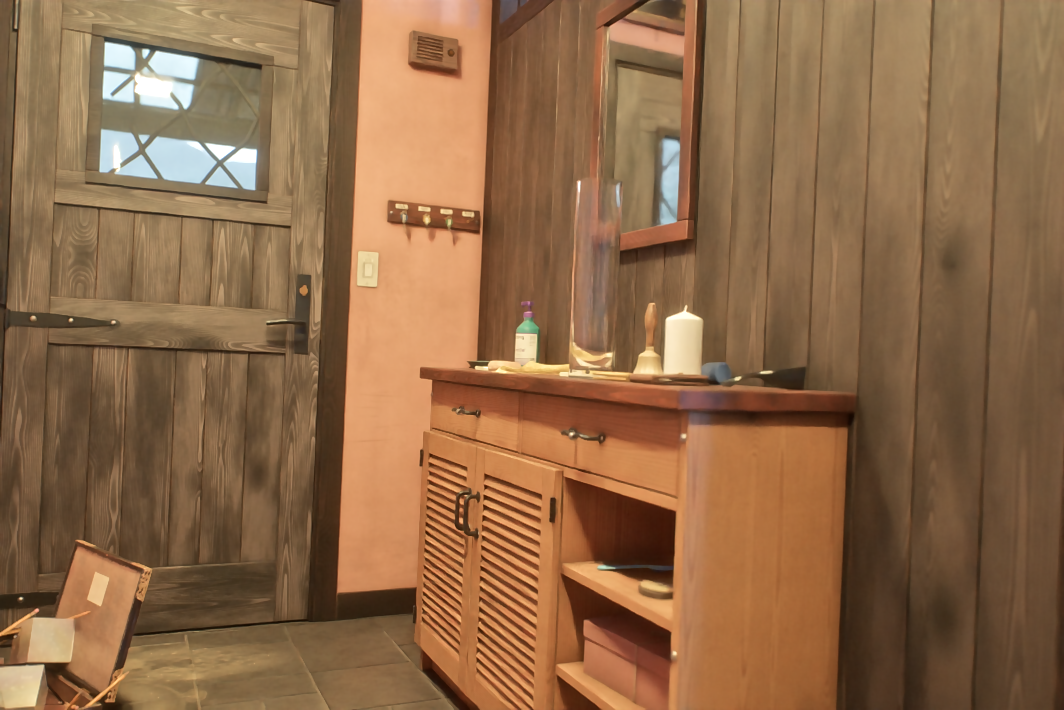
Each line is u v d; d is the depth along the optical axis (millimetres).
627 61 2263
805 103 1674
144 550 2740
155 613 2748
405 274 3073
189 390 2788
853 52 1567
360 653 2661
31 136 2581
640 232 2149
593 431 1670
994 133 1304
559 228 2618
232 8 2814
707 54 1970
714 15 1952
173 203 2750
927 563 1381
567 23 2624
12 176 2563
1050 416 1208
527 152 2854
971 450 1317
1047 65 1232
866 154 1531
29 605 2597
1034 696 1213
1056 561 1192
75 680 2134
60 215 2626
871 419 1496
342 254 2964
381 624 2954
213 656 2581
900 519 1432
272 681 2407
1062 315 1198
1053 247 1213
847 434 1537
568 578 1784
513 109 2973
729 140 1885
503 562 2000
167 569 2761
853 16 1571
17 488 2582
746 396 1418
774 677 1476
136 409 2724
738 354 1827
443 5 3115
